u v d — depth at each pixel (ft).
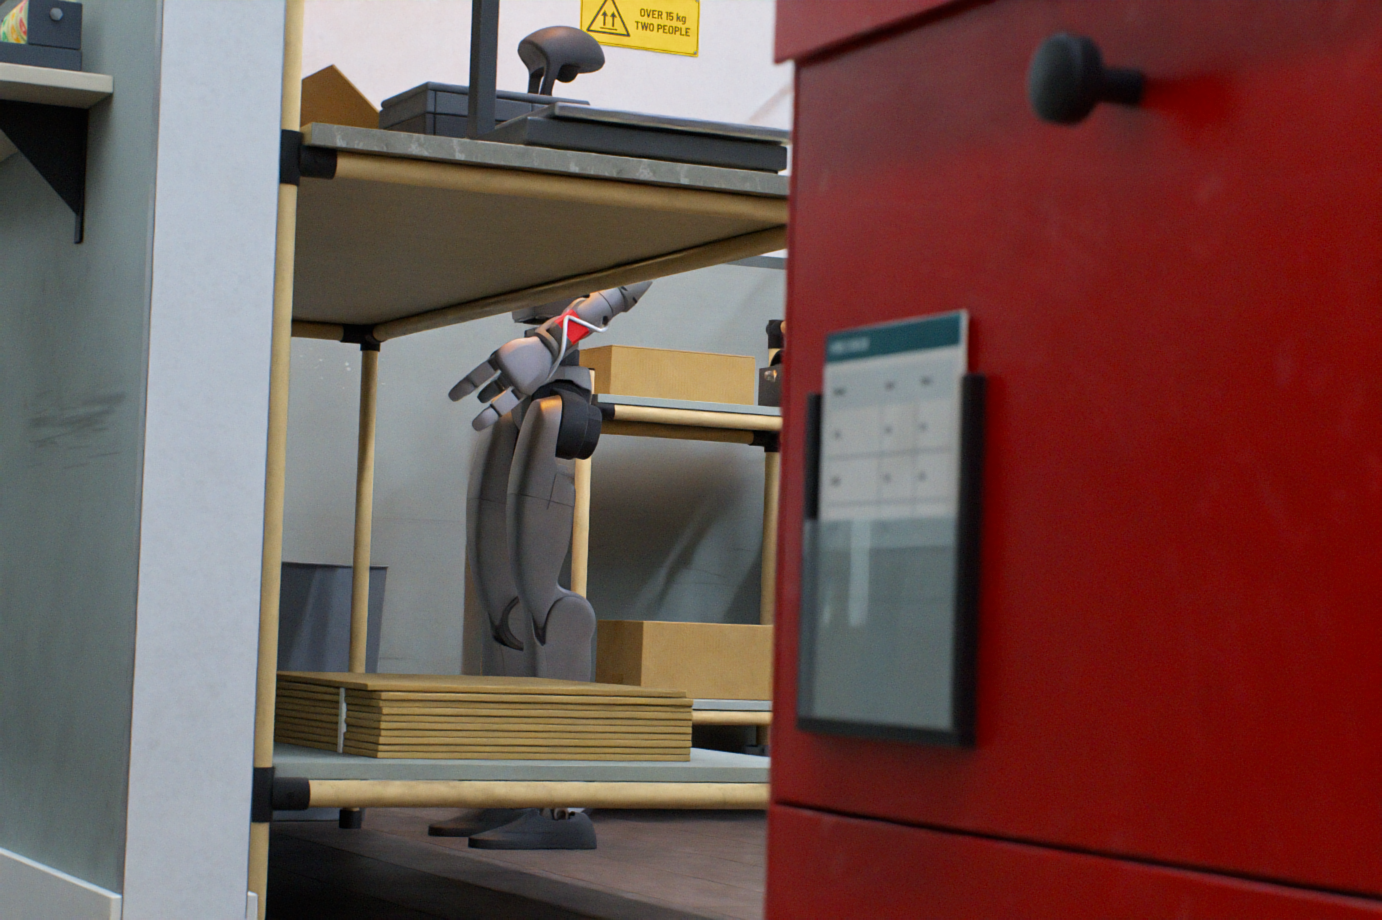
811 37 2.989
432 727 10.385
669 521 18.783
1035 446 2.586
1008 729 2.602
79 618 9.838
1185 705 2.356
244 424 9.310
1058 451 2.551
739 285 19.059
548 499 14.801
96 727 9.536
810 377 2.993
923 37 2.814
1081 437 2.519
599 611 18.548
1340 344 2.199
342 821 15.752
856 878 2.845
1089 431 2.508
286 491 17.673
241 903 9.256
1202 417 2.356
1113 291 2.486
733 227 11.475
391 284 13.878
